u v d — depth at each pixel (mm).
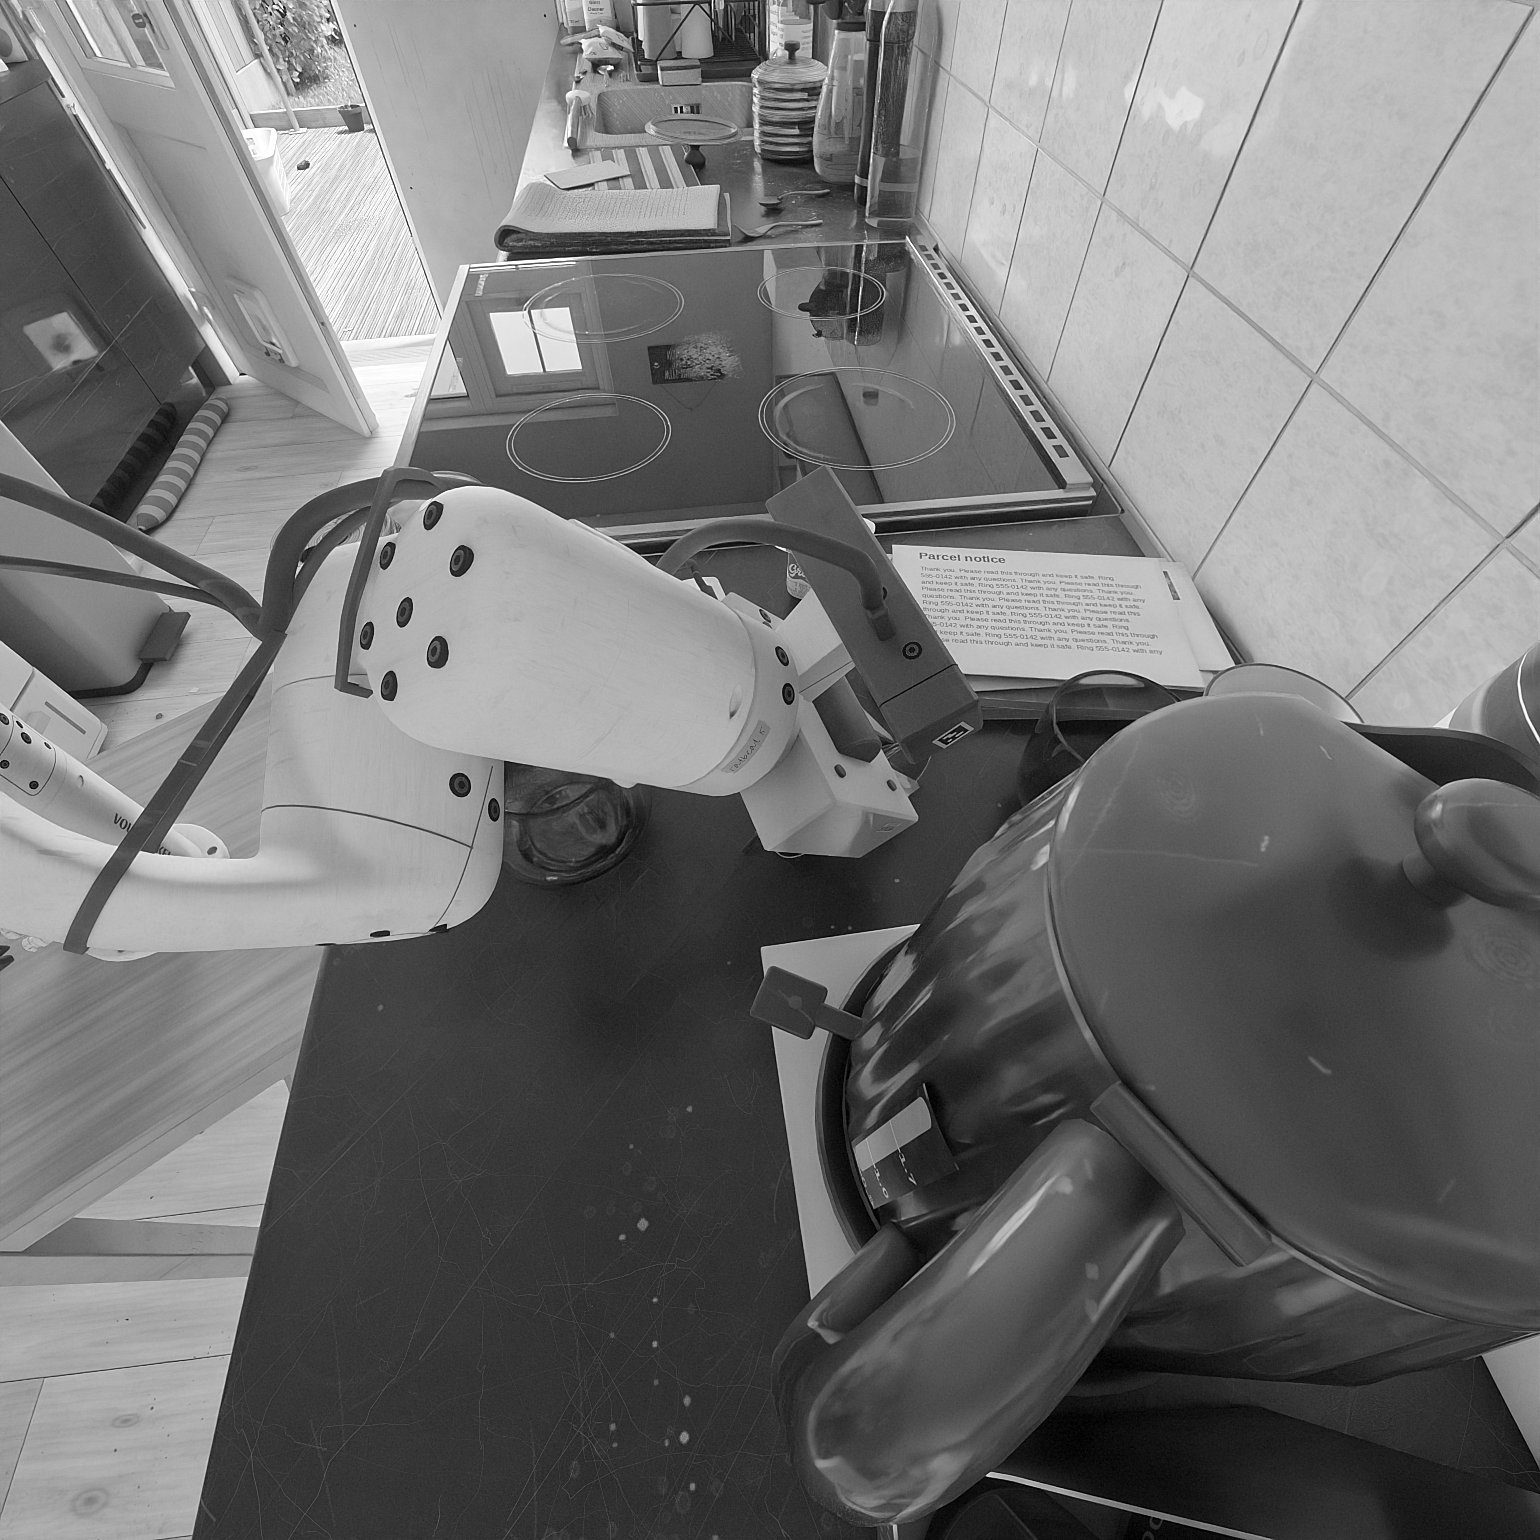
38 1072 506
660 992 365
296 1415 269
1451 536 336
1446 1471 186
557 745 199
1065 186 625
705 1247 301
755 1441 265
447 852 219
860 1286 226
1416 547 353
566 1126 329
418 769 217
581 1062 346
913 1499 102
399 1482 258
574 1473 260
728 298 815
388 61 1945
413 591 181
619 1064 345
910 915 389
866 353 734
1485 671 327
